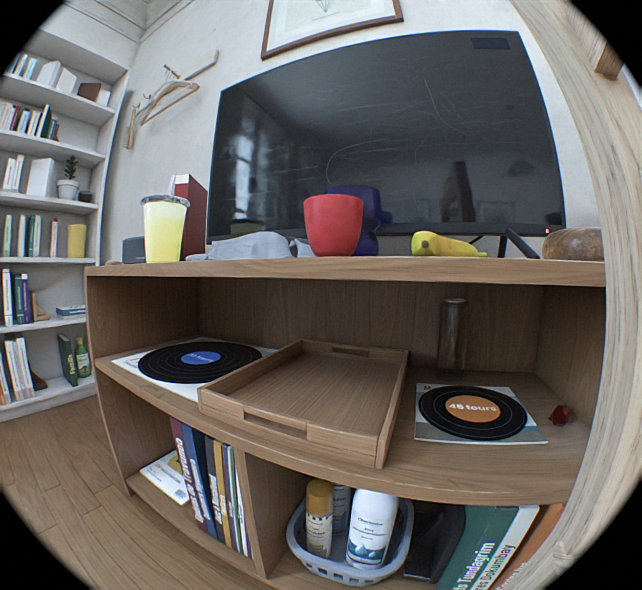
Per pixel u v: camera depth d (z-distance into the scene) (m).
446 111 0.359
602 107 0.069
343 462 0.246
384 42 0.388
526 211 0.321
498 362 0.470
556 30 0.073
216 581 0.313
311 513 0.344
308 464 0.247
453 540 0.262
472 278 0.179
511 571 0.165
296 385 0.437
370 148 0.417
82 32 0.756
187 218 0.600
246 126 0.524
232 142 0.541
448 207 0.372
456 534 0.261
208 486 0.385
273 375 0.480
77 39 0.750
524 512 0.172
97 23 0.812
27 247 0.796
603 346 0.216
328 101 0.444
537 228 0.315
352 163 0.432
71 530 0.298
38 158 0.789
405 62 0.377
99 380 0.483
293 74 0.472
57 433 0.636
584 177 0.383
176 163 0.890
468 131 0.348
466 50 0.327
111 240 1.140
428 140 0.377
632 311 0.074
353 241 0.273
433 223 0.384
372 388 0.424
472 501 0.177
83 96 0.885
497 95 0.318
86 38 0.799
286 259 0.242
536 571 0.086
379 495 0.326
